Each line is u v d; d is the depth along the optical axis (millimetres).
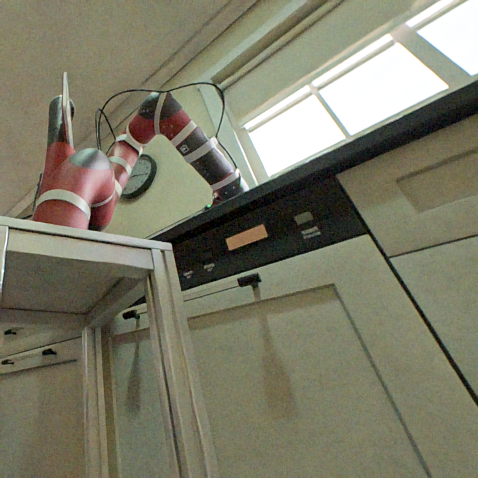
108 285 548
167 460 524
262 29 1358
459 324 323
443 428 310
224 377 495
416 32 997
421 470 316
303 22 1270
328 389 392
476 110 366
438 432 312
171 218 1441
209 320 545
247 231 535
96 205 721
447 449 304
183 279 608
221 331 522
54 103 788
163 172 1587
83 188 595
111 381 669
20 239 359
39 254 357
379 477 337
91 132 2234
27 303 634
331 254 430
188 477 289
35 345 956
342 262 417
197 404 326
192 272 597
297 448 397
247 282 470
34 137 2263
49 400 826
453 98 367
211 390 504
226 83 1499
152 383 595
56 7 1524
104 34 1642
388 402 349
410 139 405
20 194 2871
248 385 464
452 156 368
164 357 355
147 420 578
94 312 652
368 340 373
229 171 884
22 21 1576
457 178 363
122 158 930
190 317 570
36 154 2418
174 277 406
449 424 308
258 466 423
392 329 360
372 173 423
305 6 1247
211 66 1564
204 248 593
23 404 917
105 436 594
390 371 351
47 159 684
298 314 443
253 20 1442
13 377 1013
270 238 502
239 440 450
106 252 392
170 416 334
